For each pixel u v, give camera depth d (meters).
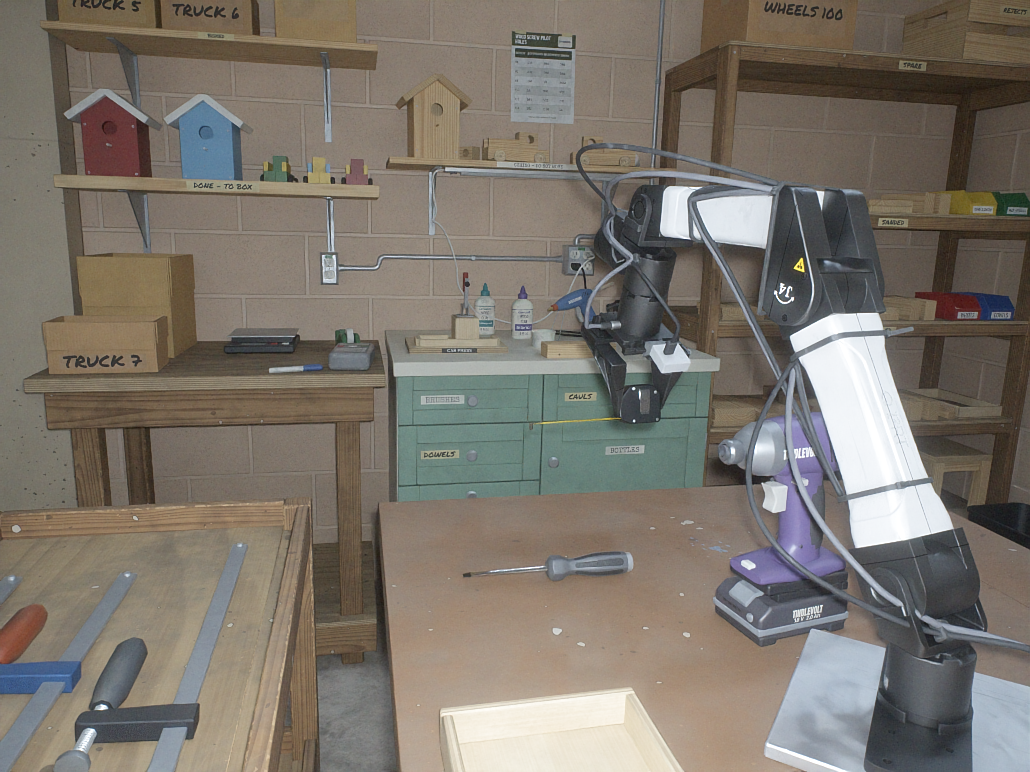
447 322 2.599
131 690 0.693
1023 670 0.725
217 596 0.840
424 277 2.553
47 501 2.337
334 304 2.511
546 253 2.623
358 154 2.431
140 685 0.701
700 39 2.576
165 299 2.098
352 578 2.154
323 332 2.523
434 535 1.007
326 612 2.184
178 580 0.907
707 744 0.610
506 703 0.599
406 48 2.395
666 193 0.837
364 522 2.685
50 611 0.828
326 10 2.101
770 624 0.751
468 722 0.590
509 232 2.579
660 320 0.949
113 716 0.620
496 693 0.669
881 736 0.590
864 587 0.634
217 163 2.138
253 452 2.557
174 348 2.140
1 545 0.990
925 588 0.583
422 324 2.584
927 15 2.467
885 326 2.425
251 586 0.896
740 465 0.744
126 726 0.615
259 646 0.770
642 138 2.605
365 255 2.499
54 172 2.159
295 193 2.147
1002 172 2.703
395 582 0.872
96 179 2.039
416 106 2.244
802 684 0.672
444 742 0.565
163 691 0.693
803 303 0.657
